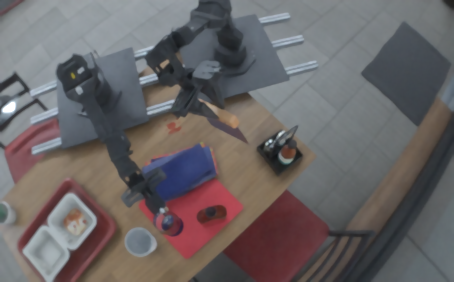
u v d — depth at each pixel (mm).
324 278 1051
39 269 958
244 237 1328
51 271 990
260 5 2422
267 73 1264
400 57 2249
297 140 1197
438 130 1527
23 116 2066
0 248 1688
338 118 2050
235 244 1321
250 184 1136
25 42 2343
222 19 842
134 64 1285
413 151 1482
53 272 962
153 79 1263
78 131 1173
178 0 2449
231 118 743
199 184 1126
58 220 1063
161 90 1278
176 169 1125
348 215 1810
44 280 962
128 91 1237
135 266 1022
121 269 1016
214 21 833
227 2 858
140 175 854
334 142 1987
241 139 829
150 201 833
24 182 1128
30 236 1041
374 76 2172
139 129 1215
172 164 1134
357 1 2480
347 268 967
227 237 1066
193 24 791
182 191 1089
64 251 1024
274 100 2097
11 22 2462
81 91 814
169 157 1156
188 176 1116
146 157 1173
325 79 2162
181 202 1108
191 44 1319
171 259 1035
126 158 808
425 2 2550
